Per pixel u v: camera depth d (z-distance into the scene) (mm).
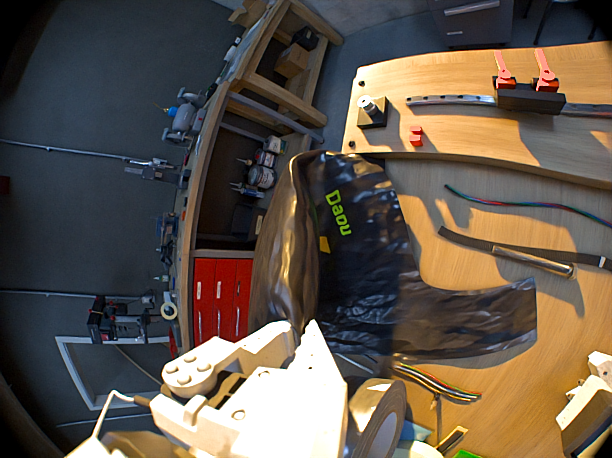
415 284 177
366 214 201
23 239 403
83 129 629
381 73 196
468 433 93
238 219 1536
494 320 114
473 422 95
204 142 865
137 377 1436
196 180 889
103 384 1005
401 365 175
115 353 1557
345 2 890
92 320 637
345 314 235
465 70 117
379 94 200
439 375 144
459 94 125
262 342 93
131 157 1002
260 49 928
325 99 1516
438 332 154
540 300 84
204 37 1001
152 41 716
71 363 635
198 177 893
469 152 132
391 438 123
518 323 96
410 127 163
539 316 82
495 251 122
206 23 933
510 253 110
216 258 1094
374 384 134
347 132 234
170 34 785
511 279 111
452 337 142
